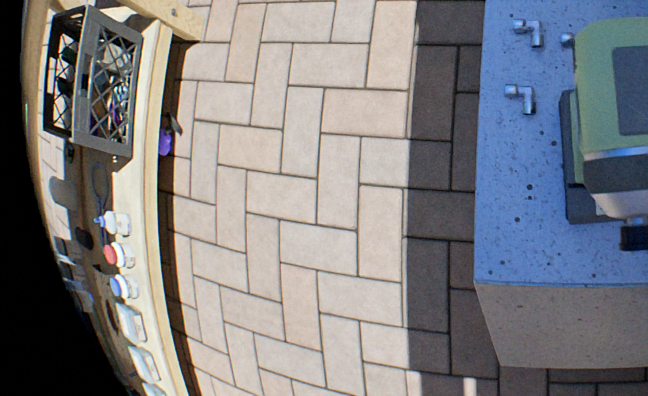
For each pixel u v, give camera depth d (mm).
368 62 1199
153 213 931
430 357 1030
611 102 268
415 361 1026
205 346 981
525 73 499
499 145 483
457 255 1094
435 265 1087
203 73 1177
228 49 1199
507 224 465
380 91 1182
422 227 1107
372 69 1192
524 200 471
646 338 556
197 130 1139
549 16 514
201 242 1064
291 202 1107
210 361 968
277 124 1152
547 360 616
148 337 772
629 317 506
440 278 1079
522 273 454
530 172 477
